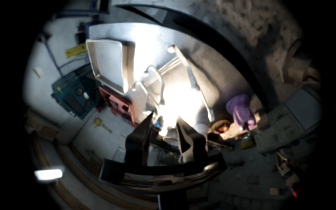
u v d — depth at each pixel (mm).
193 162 60
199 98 244
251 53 111
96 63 219
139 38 137
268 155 468
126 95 359
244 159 1056
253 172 601
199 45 127
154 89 273
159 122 422
